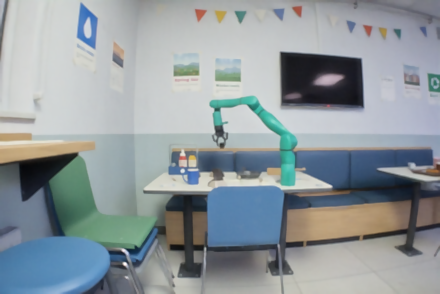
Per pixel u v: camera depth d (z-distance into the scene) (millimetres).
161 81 2559
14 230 747
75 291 455
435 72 2628
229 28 2552
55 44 1134
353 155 2586
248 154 2559
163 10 2526
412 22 2594
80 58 1412
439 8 2368
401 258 1802
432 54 2617
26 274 454
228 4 2540
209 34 2550
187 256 1834
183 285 1656
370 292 1422
